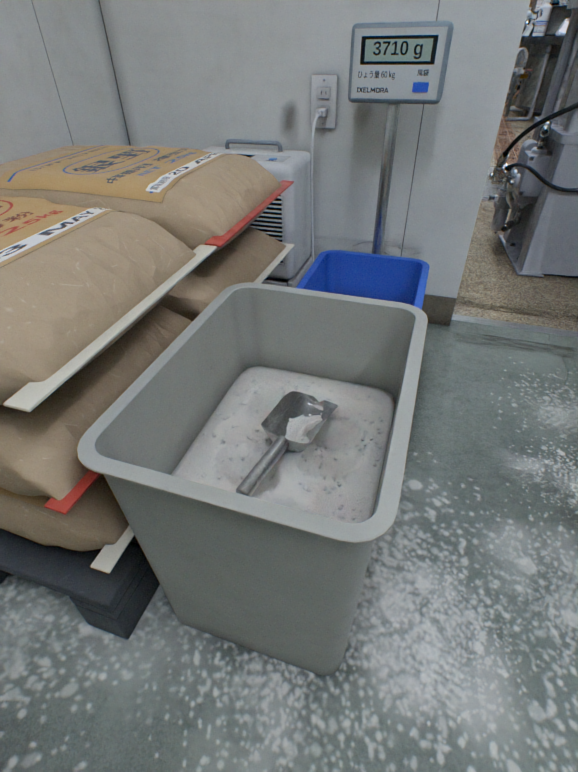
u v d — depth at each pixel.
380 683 0.646
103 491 0.636
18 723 0.615
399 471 0.428
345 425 0.708
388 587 0.758
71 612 0.733
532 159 1.583
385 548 0.816
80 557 0.683
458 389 1.177
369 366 0.766
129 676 0.658
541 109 4.550
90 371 0.596
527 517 0.863
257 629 0.613
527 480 0.934
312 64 1.128
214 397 0.736
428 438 1.036
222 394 0.765
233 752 0.586
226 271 0.872
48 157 0.922
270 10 1.089
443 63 0.915
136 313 0.535
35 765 0.579
